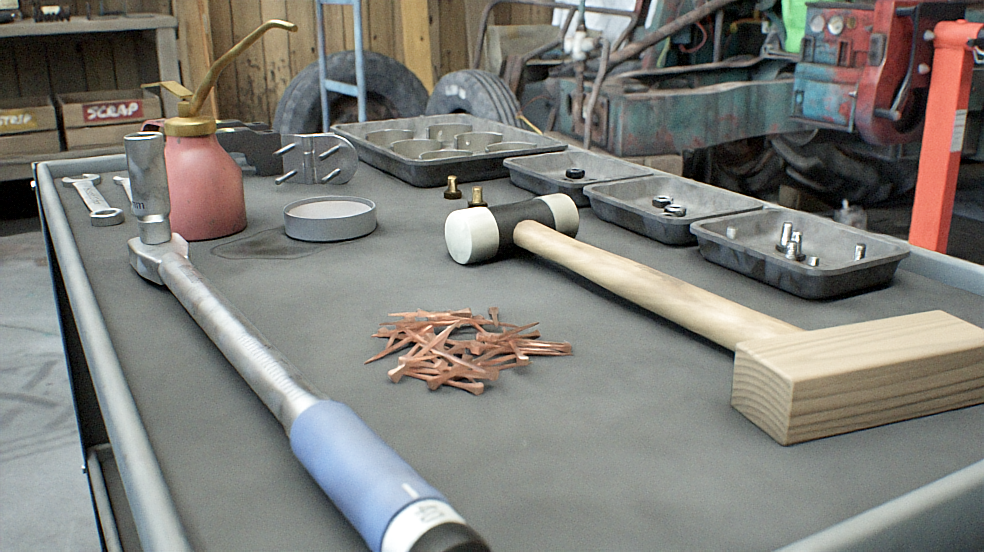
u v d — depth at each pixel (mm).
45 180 874
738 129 2701
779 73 3100
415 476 333
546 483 381
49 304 2923
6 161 3541
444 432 424
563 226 686
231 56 664
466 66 5152
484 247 651
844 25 2452
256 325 554
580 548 338
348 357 507
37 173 925
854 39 2431
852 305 578
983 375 437
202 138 721
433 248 704
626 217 737
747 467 391
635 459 399
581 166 936
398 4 4844
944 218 2391
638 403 451
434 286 619
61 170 964
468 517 358
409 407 449
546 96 3127
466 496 372
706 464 394
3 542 1684
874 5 2351
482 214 655
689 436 418
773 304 581
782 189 4000
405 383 475
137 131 3784
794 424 404
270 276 642
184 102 720
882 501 364
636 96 2576
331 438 360
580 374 484
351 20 4744
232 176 731
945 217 2392
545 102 3708
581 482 382
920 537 336
